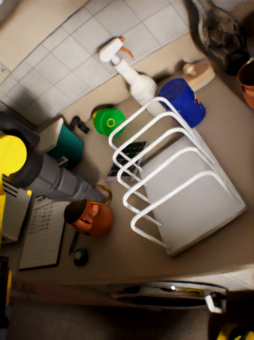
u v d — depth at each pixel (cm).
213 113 62.9
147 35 74.4
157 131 73.6
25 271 81.0
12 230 92.0
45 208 91.5
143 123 80.0
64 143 88.8
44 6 69.4
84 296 121.5
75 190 56.7
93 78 89.8
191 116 62.5
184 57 77.9
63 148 87.8
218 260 43.7
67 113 103.5
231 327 95.5
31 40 79.6
